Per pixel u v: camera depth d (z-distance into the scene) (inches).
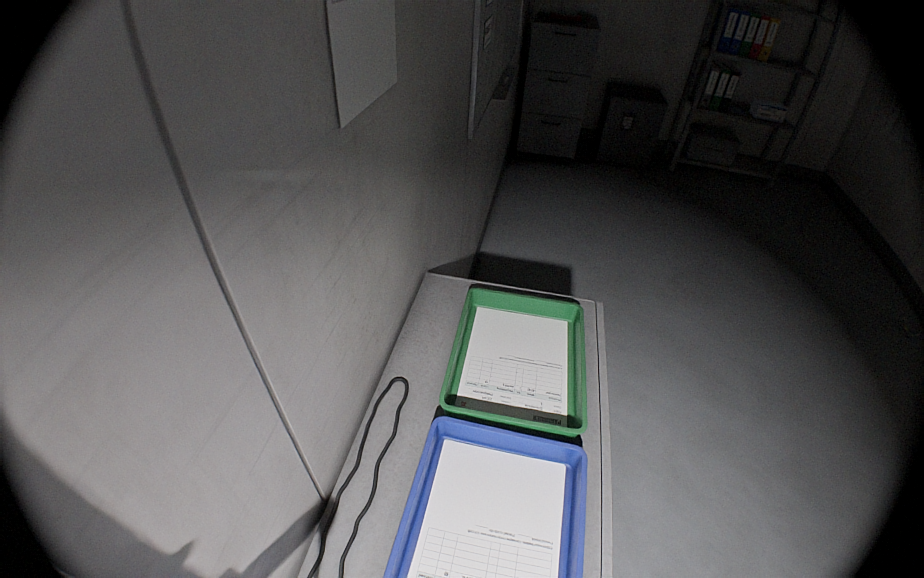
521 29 108.49
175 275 11.24
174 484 12.24
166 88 9.63
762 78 122.76
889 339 81.53
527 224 108.01
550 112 124.02
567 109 122.37
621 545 52.18
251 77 12.71
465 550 23.62
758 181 136.01
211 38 10.66
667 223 111.51
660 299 88.41
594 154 142.15
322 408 23.21
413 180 33.31
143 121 9.20
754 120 119.68
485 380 32.74
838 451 61.78
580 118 123.27
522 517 25.15
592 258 98.22
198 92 10.71
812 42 110.04
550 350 35.28
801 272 98.24
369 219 25.36
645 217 113.22
